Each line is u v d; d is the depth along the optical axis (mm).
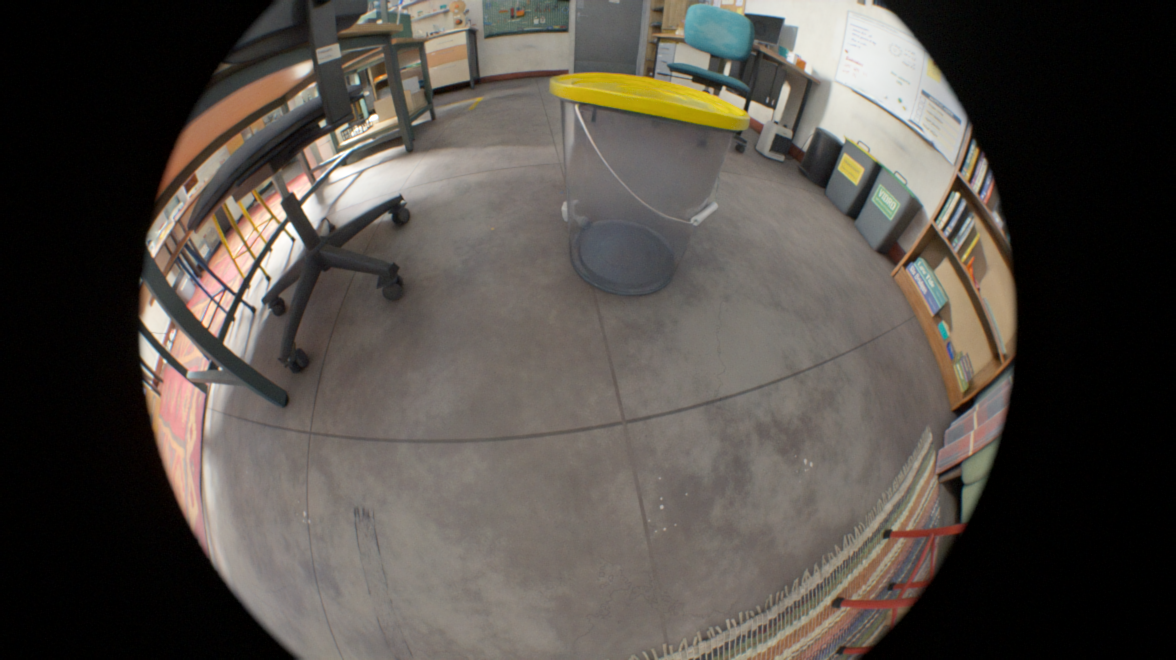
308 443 334
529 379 456
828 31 480
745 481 352
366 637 124
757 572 250
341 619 129
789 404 426
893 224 662
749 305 564
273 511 213
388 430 383
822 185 1165
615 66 2925
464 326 512
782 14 722
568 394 444
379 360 458
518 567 281
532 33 2275
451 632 191
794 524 289
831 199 1066
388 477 336
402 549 269
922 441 291
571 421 418
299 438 334
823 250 739
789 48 927
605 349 493
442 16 1715
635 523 326
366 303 538
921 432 309
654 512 335
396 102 860
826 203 1031
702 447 391
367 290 561
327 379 421
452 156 1009
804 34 696
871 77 428
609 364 476
